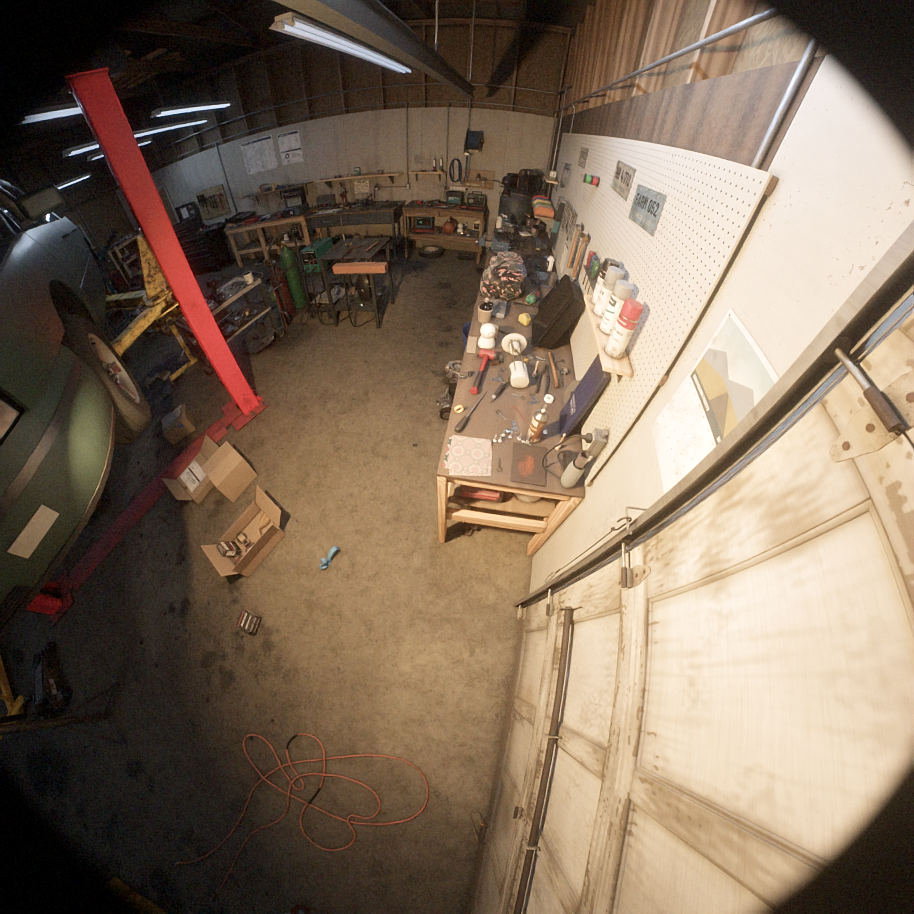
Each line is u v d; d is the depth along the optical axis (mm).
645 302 845
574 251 1804
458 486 1761
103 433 623
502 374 1708
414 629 1852
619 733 525
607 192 1124
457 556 2126
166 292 1396
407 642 1804
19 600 346
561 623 1181
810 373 260
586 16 1136
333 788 1219
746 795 188
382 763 1352
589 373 1272
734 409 475
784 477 310
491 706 1591
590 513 1240
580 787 571
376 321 3336
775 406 325
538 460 1416
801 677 202
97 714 1038
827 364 234
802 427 282
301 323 3491
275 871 822
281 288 3166
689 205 531
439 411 2778
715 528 458
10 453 312
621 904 231
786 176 251
